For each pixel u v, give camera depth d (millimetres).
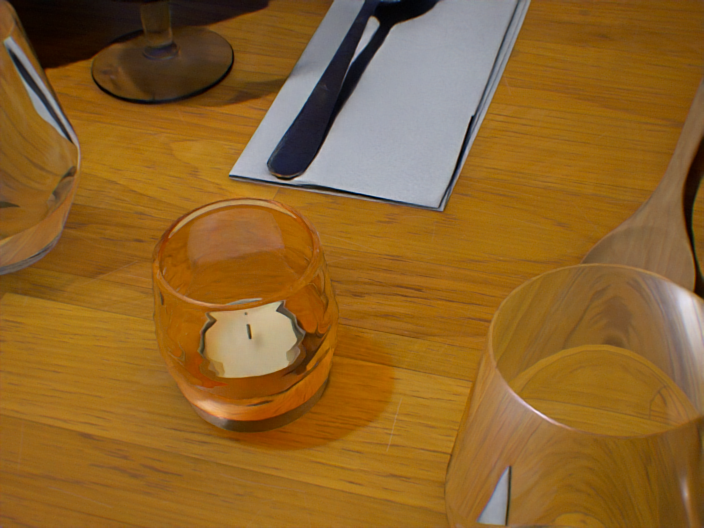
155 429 420
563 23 611
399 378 432
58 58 613
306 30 620
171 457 410
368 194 509
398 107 555
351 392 428
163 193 523
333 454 407
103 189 527
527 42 599
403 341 446
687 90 559
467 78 570
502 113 554
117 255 493
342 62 566
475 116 551
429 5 625
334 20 618
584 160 523
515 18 615
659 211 473
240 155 536
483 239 487
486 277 470
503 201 505
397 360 439
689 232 483
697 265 468
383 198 509
